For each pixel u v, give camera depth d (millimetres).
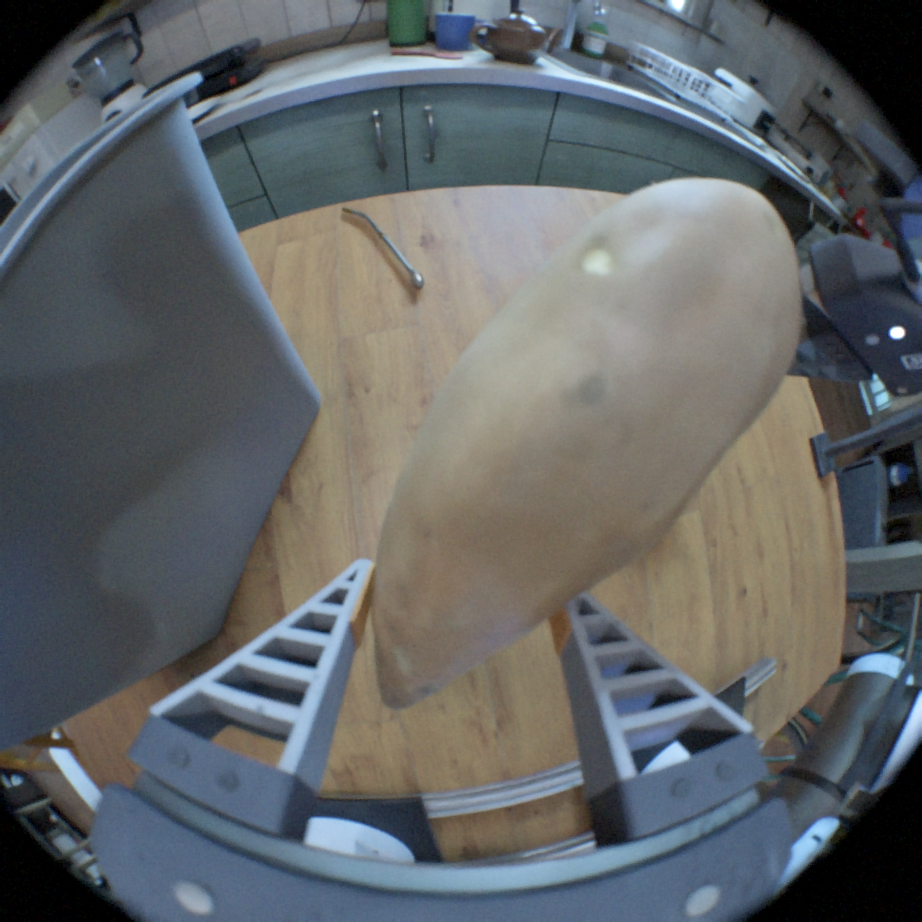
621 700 53
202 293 103
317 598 76
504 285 323
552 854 159
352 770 208
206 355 123
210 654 232
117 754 177
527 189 371
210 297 109
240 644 236
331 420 286
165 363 101
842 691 79
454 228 345
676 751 173
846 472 763
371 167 505
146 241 66
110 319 67
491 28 245
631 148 462
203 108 297
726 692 194
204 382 130
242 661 54
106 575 95
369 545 260
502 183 584
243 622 242
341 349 303
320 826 158
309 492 270
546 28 383
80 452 72
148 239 66
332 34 373
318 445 280
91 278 53
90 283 54
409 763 212
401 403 289
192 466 144
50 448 58
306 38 364
